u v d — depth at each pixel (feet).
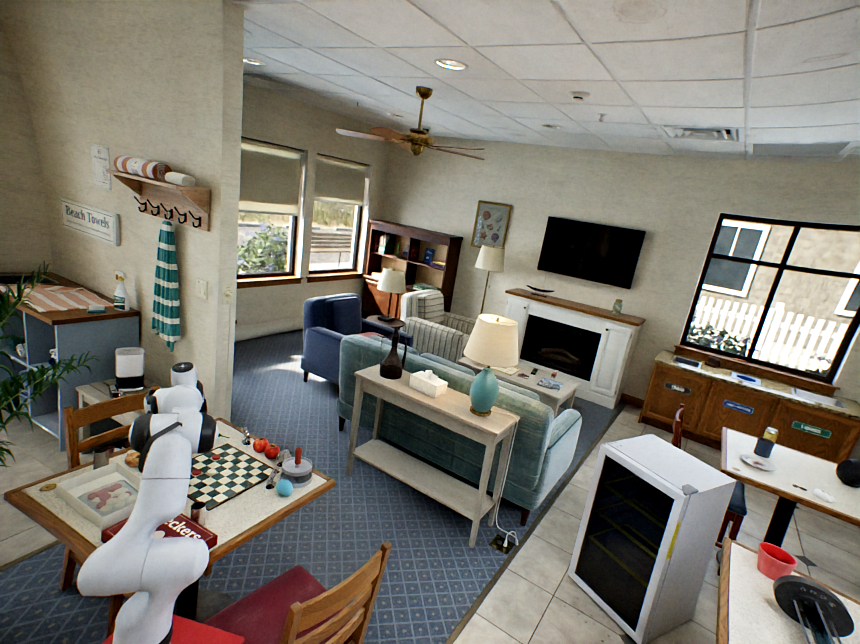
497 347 8.834
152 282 10.839
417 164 22.416
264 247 29.043
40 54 11.493
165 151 9.845
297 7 7.868
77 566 8.091
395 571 8.802
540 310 18.947
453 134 20.188
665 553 7.665
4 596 7.678
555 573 9.402
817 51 6.974
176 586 3.939
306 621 4.560
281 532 9.300
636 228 17.807
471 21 7.157
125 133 10.486
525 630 8.055
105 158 11.029
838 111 9.680
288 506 6.276
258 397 14.472
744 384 15.156
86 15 10.361
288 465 6.794
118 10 9.816
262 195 18.207
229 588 7.953
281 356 17.889
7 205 12.319
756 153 14.437
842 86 8.330
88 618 7.329
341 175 21.291
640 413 16.998
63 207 12.193
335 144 20.189
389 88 12.943
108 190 11.215
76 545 5.303
